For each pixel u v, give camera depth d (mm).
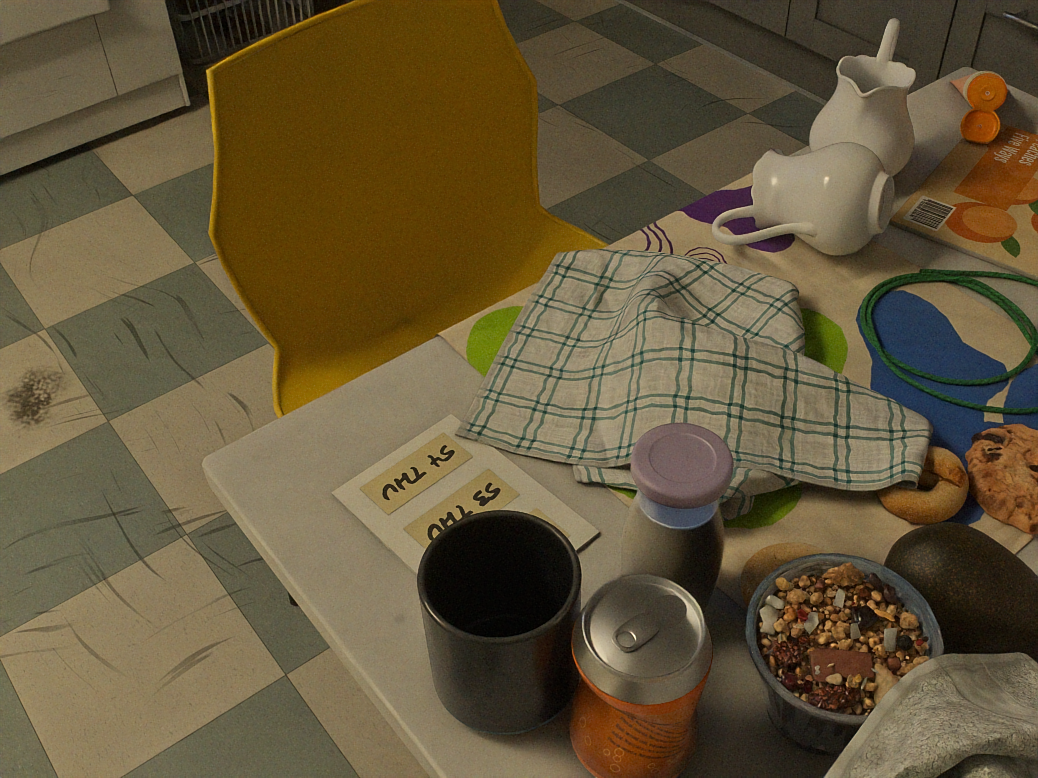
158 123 2467
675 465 529
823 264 839
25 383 1853
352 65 1091
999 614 550
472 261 1276
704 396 688
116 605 1519
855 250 820
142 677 1435
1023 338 772
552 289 821
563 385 748
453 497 678
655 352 710
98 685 1427
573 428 718
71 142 2345
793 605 537
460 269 1269
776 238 864
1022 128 977
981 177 913
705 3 2595
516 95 1222
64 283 2051
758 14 2390
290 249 1120
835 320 792
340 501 679
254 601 1519
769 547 627
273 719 1387
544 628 499
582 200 2195
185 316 1969
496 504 673
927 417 719
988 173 917
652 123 2401
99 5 2171
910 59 2122
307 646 1464
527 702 536
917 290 814
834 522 658
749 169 2260
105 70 2291
